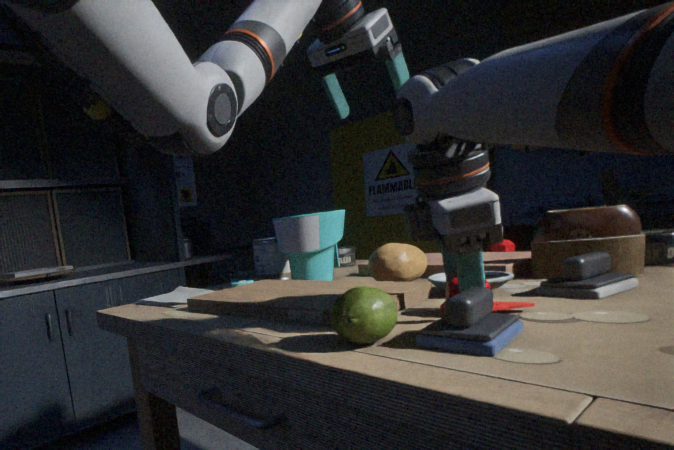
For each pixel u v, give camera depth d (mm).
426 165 409
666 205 1433
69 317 1931
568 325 386
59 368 1954
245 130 3550
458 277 430
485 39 2078
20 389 1861
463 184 396
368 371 337
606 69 218
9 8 297
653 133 206
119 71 343
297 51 2988
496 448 263
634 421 222
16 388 1851
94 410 2062
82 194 2562
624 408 236
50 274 1944
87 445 2097
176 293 874
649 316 382
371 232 2259
